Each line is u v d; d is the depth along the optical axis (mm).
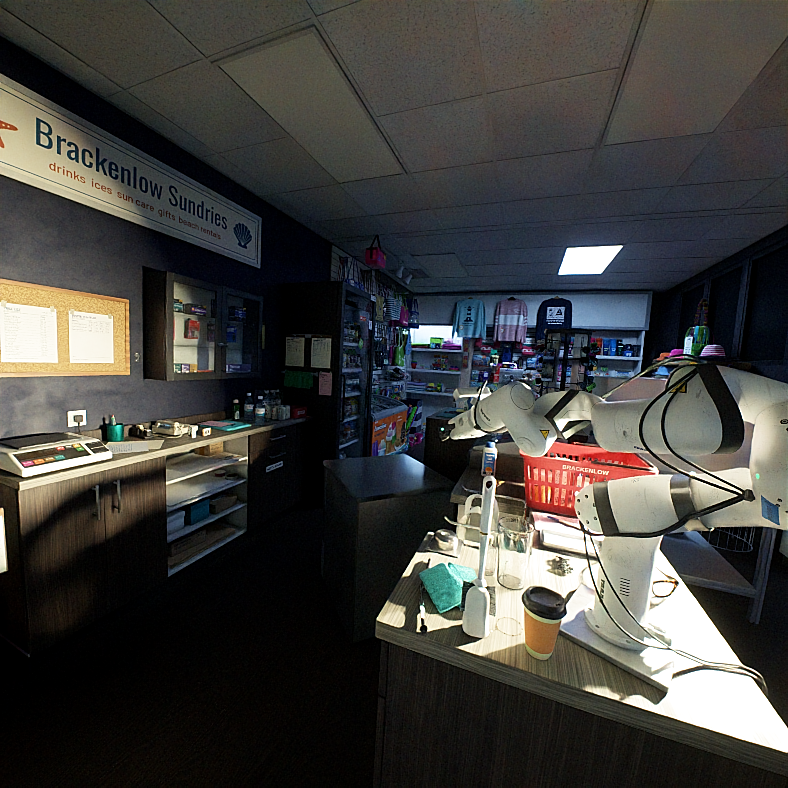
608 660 631
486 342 6515
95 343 1911
